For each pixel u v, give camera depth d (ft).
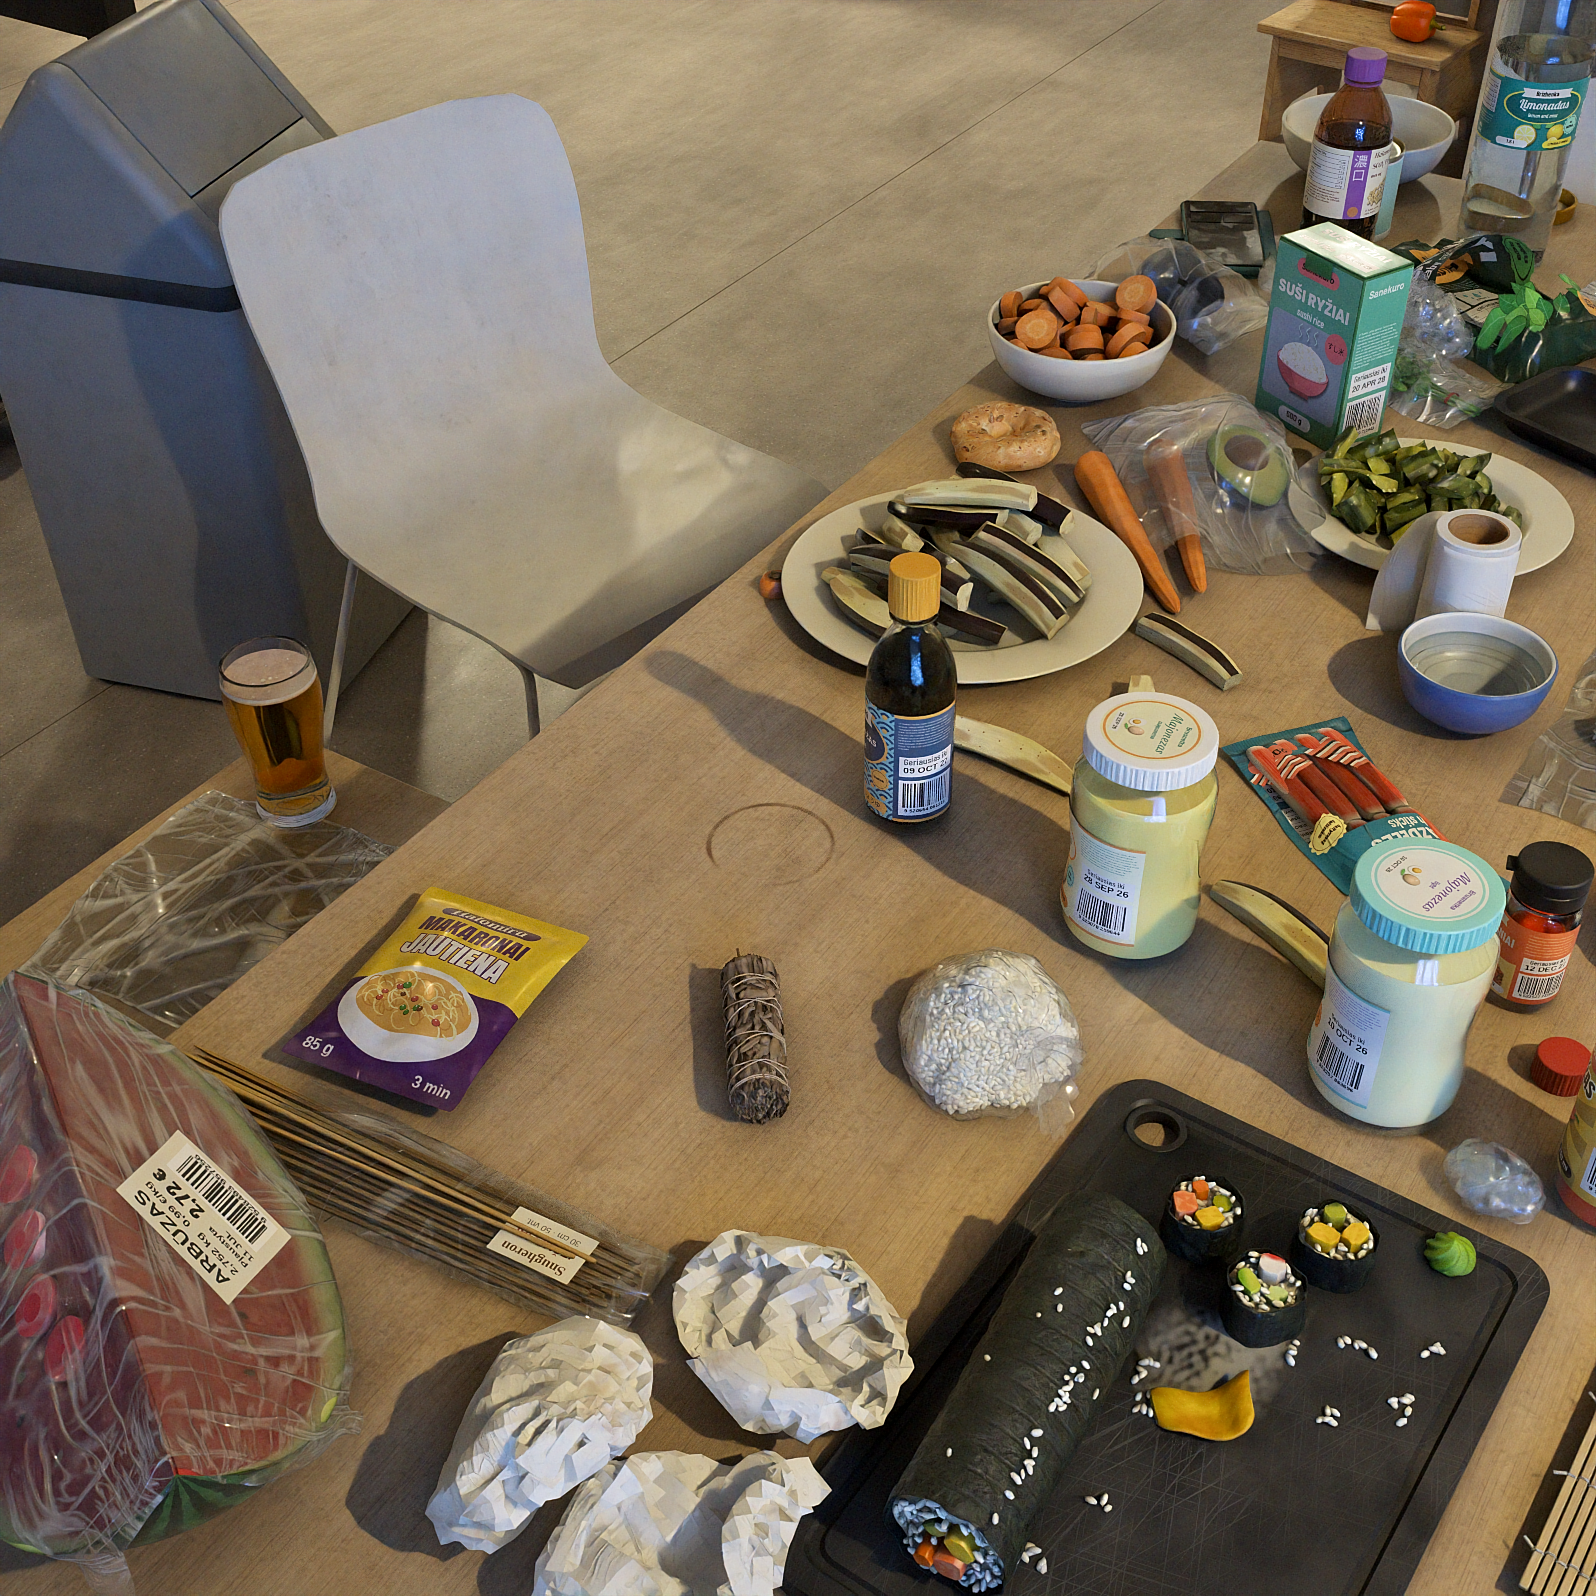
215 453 7.901
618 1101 3.643
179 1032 3.794
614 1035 3.774
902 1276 3.331
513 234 7.434
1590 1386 3.157
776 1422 2.984
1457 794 4.314
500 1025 3.701
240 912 5.569
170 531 8.235
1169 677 4.665
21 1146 3.108
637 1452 3.078
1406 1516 2.952
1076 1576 2.881
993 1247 3.339
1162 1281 3.204
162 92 7.465
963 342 11.553
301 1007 3.843
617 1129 3.590
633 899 4.076
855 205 13.126
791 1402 2.967
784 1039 3.645
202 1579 2.927
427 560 6.994
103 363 7.790
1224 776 4.372
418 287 7.256
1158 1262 3.162
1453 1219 3.415
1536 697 4.326
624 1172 3.512
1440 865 3.380
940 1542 2.841
